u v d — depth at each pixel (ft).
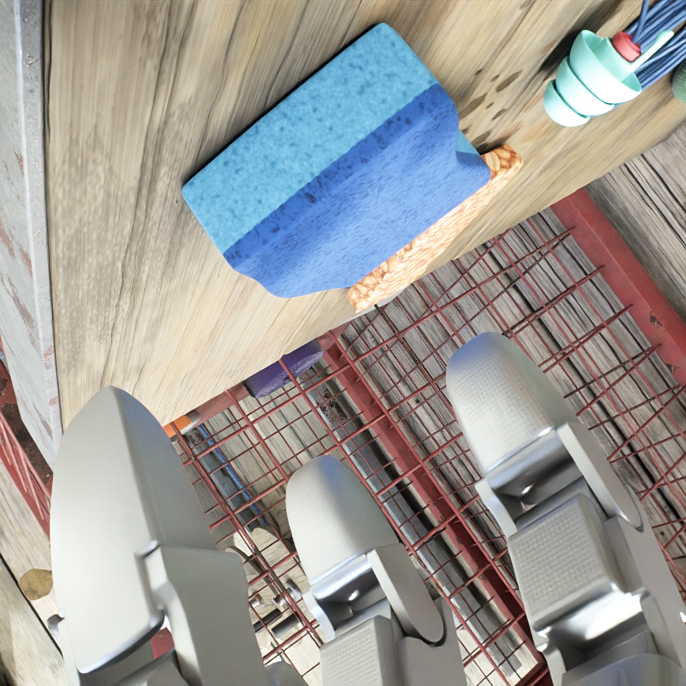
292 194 0.572
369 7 0.531
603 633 0.481
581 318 3.013
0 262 0.706
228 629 0.306
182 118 0.517
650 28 0.929
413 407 4.392
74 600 0.328
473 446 0.570
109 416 0.362
